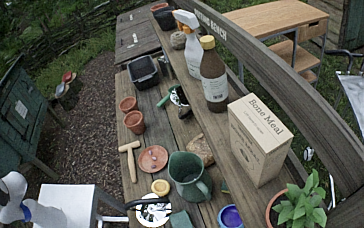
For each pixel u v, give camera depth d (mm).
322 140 280
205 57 433
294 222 212
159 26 1055
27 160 1636
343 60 2193
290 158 420
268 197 355
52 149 2355
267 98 2102
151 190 807
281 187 360
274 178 379
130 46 1897
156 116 1100
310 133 314
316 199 223
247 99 343
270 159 289
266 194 360
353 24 1818
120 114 1183
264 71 422
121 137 1054
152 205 739
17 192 539
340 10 1728
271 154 277
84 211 812
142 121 986
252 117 314
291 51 1825
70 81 2966
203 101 583
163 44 886
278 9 1459
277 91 396
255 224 324
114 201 1061
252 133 294
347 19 1778
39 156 2321
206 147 799
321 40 2365
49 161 2214
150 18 1194
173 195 771
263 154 277
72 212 815
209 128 513
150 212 719
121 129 1095
